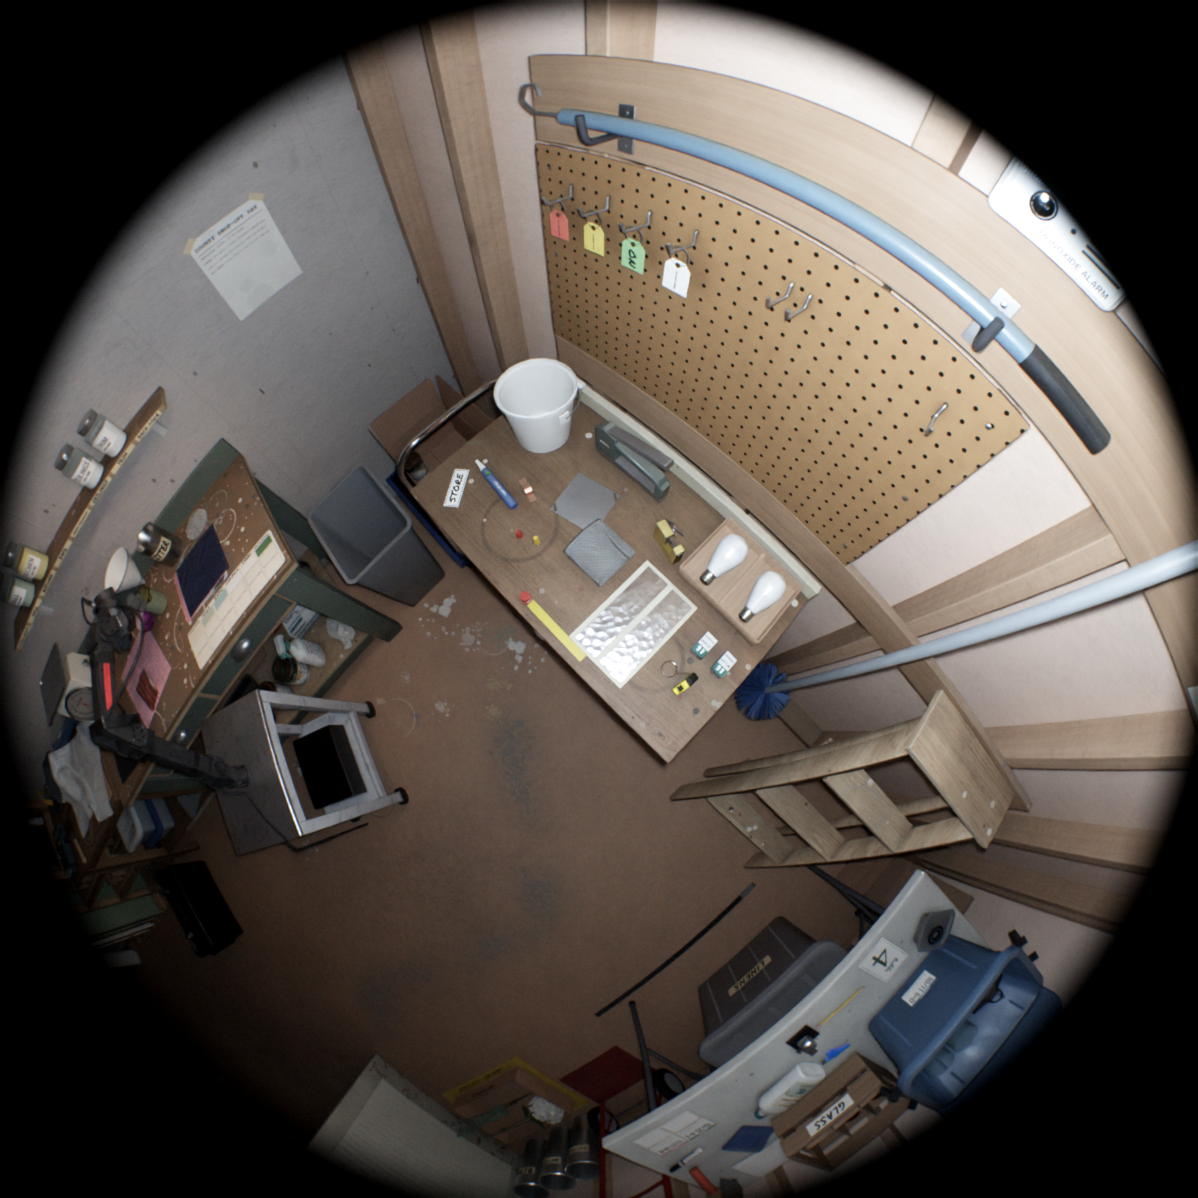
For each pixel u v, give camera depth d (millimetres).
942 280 205
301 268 721
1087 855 425
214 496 943
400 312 1102
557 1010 1284
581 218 469
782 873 1437
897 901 770
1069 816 529
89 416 440
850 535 601
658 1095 1134
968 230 169
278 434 1079
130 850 920
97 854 714
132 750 503
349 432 1336
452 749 1568
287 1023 1151
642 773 1551
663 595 799
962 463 348
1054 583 327
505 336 1024
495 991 1304
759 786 1046
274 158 416
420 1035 1213
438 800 1517
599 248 472
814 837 1019
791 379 474
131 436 572
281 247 626
